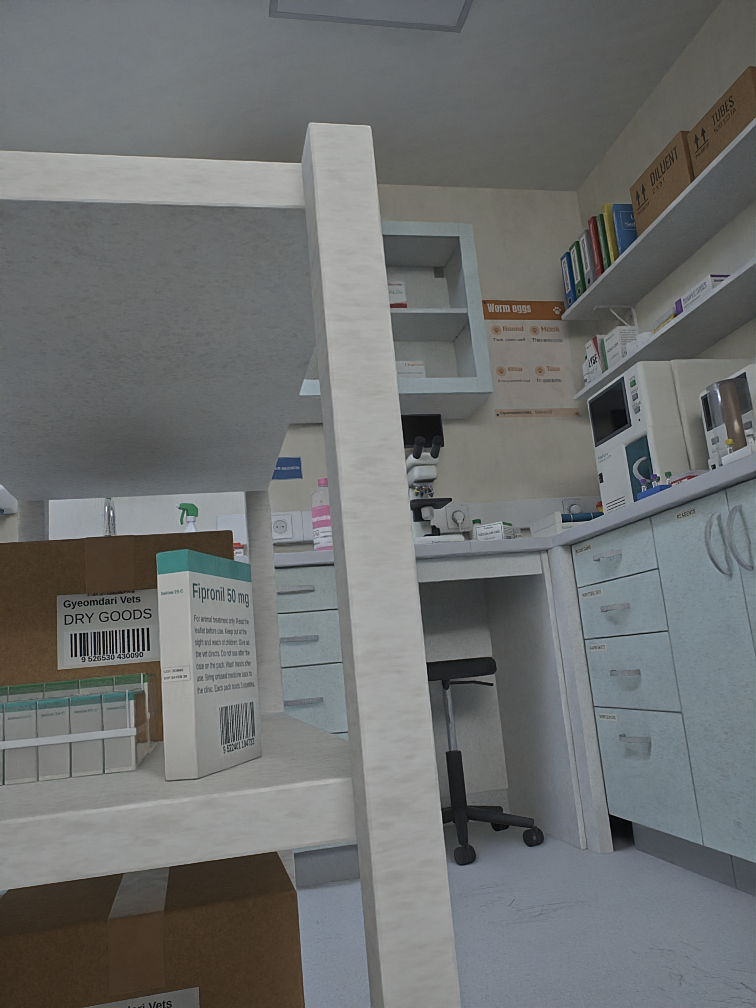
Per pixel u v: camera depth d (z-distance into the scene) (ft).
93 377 2.232
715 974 4.536
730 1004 4.156
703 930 5.222
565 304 11.010
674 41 8.728
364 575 1.264
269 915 2.359
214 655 1.587
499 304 10.797
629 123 10.018
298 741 2.044
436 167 10.573
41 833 1.202
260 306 1.896
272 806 1.275
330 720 7.339
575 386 10.766
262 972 2.323
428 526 9.227
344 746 1.807
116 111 8.991
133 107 8.954
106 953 2.248
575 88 9.319
